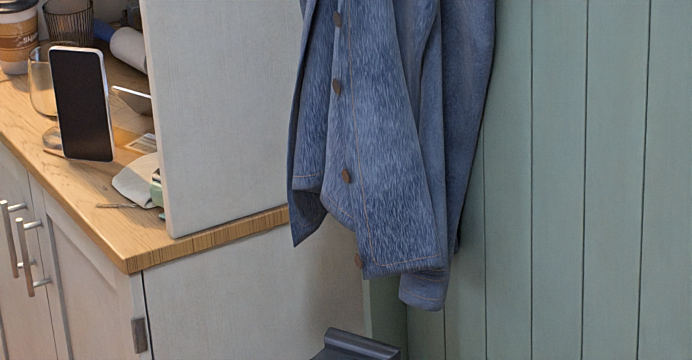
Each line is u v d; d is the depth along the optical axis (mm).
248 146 2087
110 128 2245
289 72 2075
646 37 1556
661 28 1532
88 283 2270
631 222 1663
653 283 1659
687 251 1593
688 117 1534
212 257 2125
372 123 1773
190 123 2029
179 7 1958
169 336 2139
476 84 1822
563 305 1823
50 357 2549
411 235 1836
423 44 1756
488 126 1856
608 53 1616
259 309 2198
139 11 2607
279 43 2050
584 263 1761
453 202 1933
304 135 1855
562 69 1694
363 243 1832
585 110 1681
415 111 1822
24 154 2319
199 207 2085
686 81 1521
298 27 2055
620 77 1610
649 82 1571
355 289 2270
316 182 1871
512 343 1948
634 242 1668
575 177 1729
